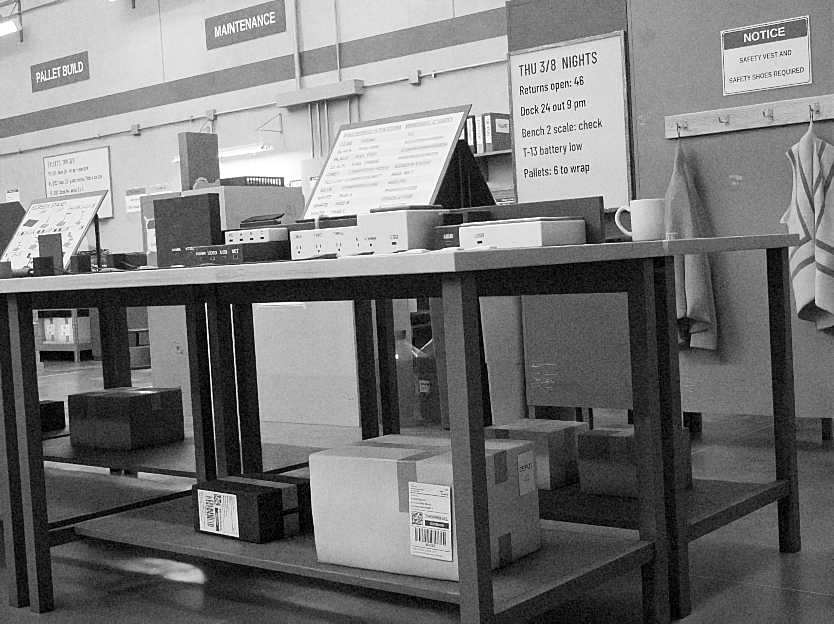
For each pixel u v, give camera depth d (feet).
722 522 9.330
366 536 8.131
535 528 8.390
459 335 6.774
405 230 8.505
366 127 10.290
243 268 7.732
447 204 10.131
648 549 8.411
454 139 9.480
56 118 42.325
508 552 8.083
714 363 15.603
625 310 16.407
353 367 19.831
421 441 8.676
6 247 14.666
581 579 7.720
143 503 11.110
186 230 10.538
